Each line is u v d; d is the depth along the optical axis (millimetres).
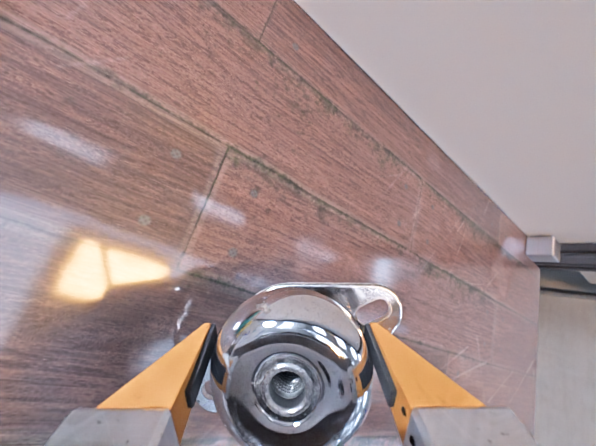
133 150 143
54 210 123
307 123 211
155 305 143
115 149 138
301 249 199
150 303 142
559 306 1718
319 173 214
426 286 287
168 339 146
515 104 241
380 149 260
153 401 74
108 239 134
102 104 137
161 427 66
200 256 158
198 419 151
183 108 159
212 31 173
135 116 145
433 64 228
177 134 156
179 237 153
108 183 136
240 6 186
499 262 397
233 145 175
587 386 1501
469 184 361
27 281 117
